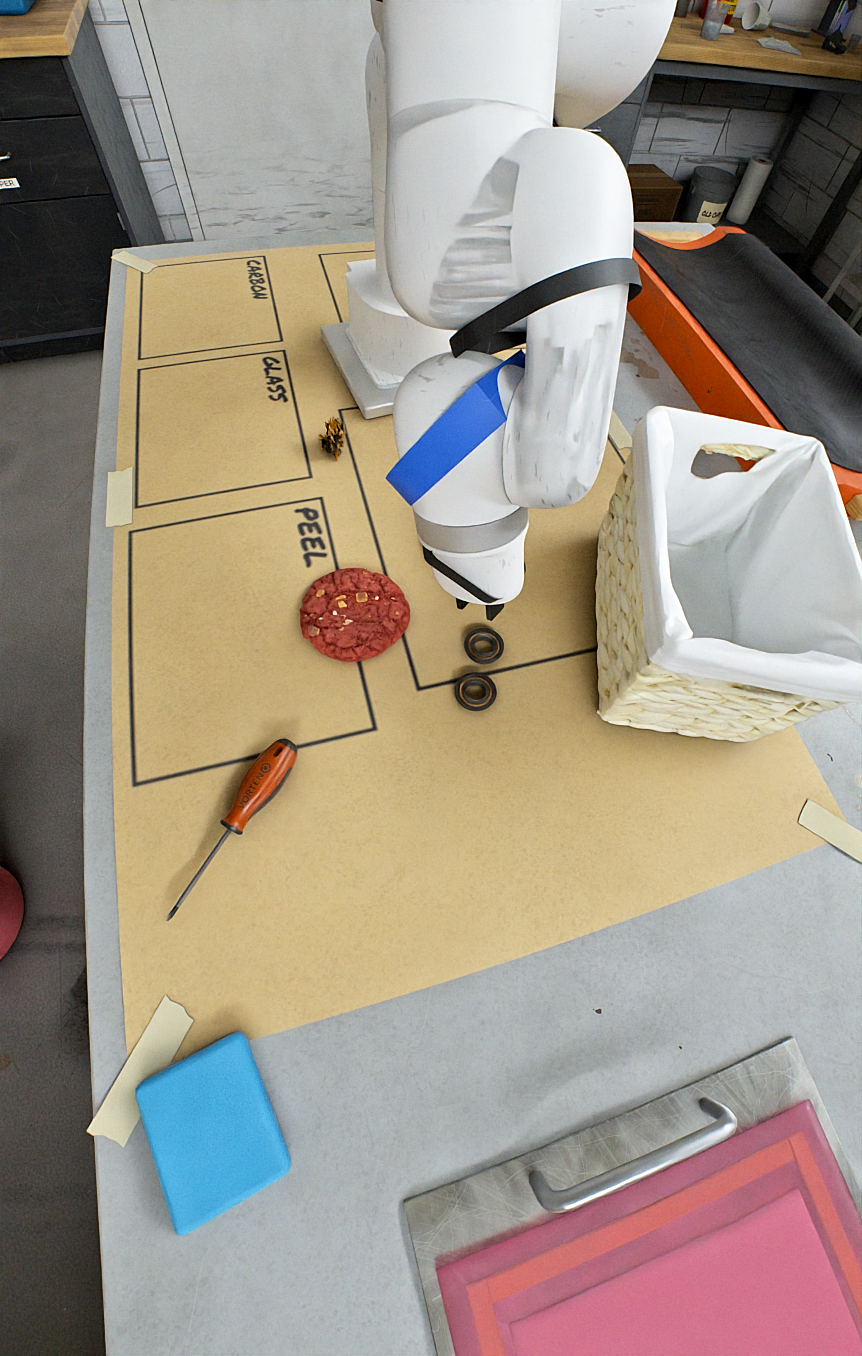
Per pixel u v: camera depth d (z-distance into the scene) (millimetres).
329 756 402
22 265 1637
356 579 460
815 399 614
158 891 348
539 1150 298
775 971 356
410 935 350
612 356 248
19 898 1091
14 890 1086
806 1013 345
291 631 448
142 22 1635
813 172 2455
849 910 379
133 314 643
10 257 1608
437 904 361
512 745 418
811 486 388
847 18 1788
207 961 332
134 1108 292
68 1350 796
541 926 359
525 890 369
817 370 640
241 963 334
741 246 745
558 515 532
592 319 223
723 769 422
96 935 333
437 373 269
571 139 198
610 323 232
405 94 202
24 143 1385
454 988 339
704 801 409
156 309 651
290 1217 277
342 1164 290
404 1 185
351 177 2225
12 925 1054
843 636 336
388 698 427
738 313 693
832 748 440
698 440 408
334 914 352
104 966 326
